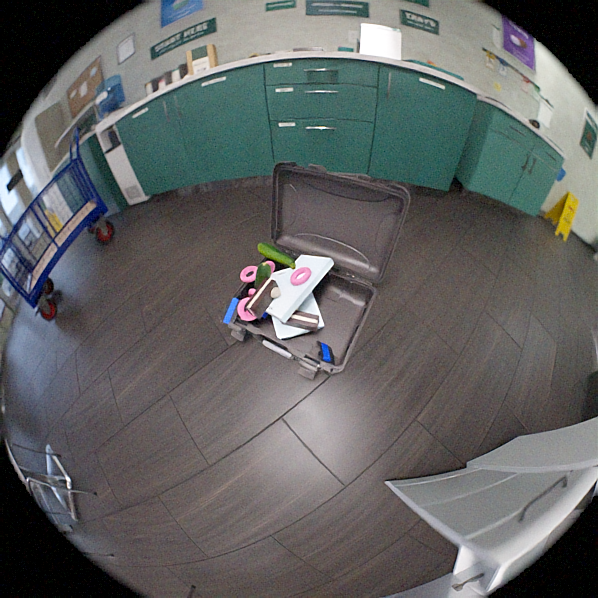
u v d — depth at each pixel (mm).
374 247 707
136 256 1018
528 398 525
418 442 525
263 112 853
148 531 261
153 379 637
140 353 691
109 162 980
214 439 542
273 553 315
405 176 1135
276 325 697
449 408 573
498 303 791
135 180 1216
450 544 256
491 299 804
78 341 694
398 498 425
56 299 869
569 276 911
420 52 613
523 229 1183
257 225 1081
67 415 450
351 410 600
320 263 686
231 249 987
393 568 242
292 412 601
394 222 611
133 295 855
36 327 709
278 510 420
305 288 635
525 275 893
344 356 666
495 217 1219
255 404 613
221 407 602
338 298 814
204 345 721
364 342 723
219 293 846
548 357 602
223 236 1045
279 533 368
